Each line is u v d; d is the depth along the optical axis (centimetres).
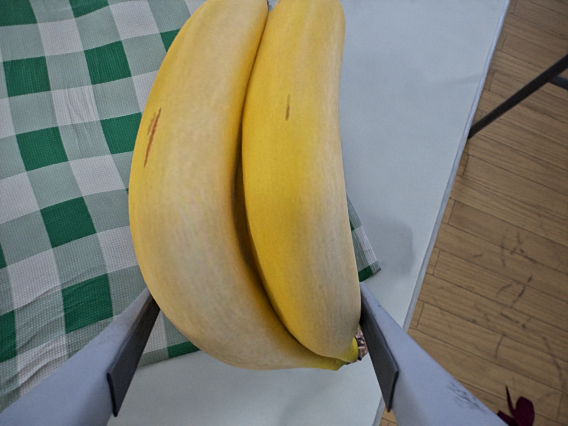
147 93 21.3
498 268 99.6
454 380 10.6
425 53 24.0
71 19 21.7
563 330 97.8
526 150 108.3
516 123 109.9
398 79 23.4
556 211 105.1
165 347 18.5
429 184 22.1
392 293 20.4
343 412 18.9
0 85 20.5
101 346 11.1
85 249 19.1
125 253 19.3
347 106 22.6
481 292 97.7
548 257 101.8
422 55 24.0
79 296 18.6
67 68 21.1
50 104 20.6
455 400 9.8
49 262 18.8
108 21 21.5
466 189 103.6
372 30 24.0
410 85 23.4
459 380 92.2
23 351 17.8
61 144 20.2
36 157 19.9
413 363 11.1
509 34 116.5
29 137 20.1
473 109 23.6
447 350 93.5
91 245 19.2
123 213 19.7
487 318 96.4
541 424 92.1
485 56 24.4
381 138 22.4
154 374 18.3
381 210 21.4
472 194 103.5
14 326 18.0
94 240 19.3
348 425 18.8
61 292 18.6
